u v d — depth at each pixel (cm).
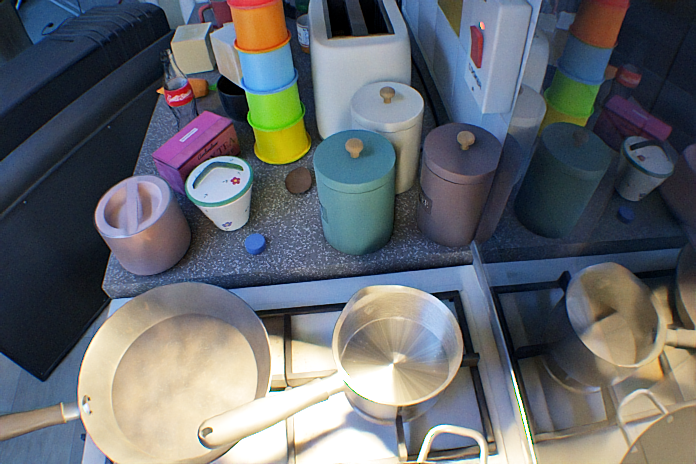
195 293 56.6
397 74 67.4
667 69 25.6
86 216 144.2
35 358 142.0
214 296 56.1
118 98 137.6
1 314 124.4
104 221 58.6
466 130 58.3
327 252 65.2
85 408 46.5
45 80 113.8
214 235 68.4
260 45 60.9
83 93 126.7
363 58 64.9
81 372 49.0
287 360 56.4
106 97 133.2
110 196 61.5
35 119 115.4
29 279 130.7
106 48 127.3
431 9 85.0
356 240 61.7
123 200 63.4
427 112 83.7
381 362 52.2
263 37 60.1
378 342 53.8
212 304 56.7
